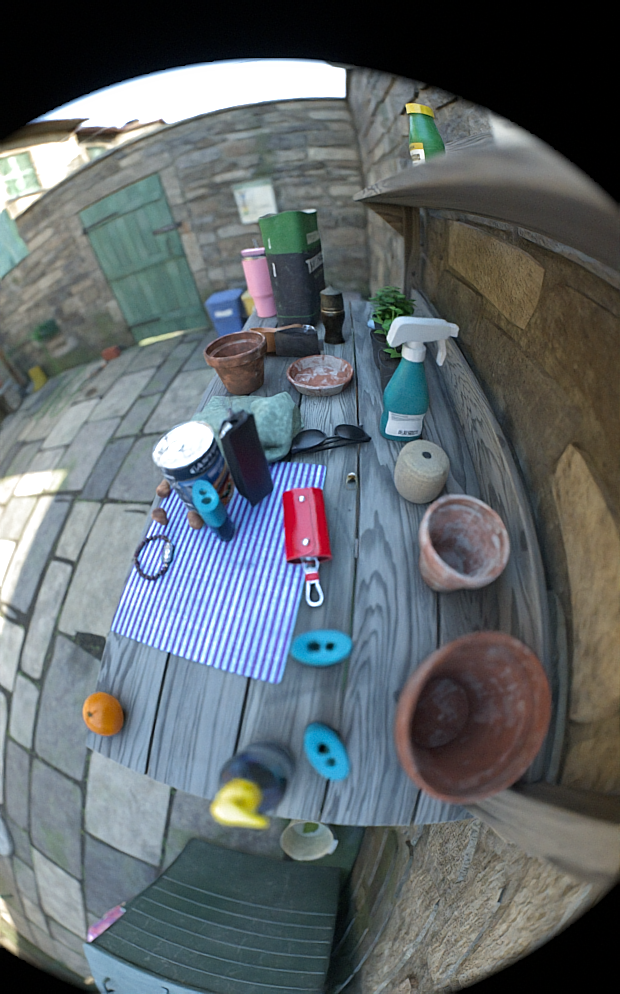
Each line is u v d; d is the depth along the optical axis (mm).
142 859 741
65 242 1494
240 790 167
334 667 327
